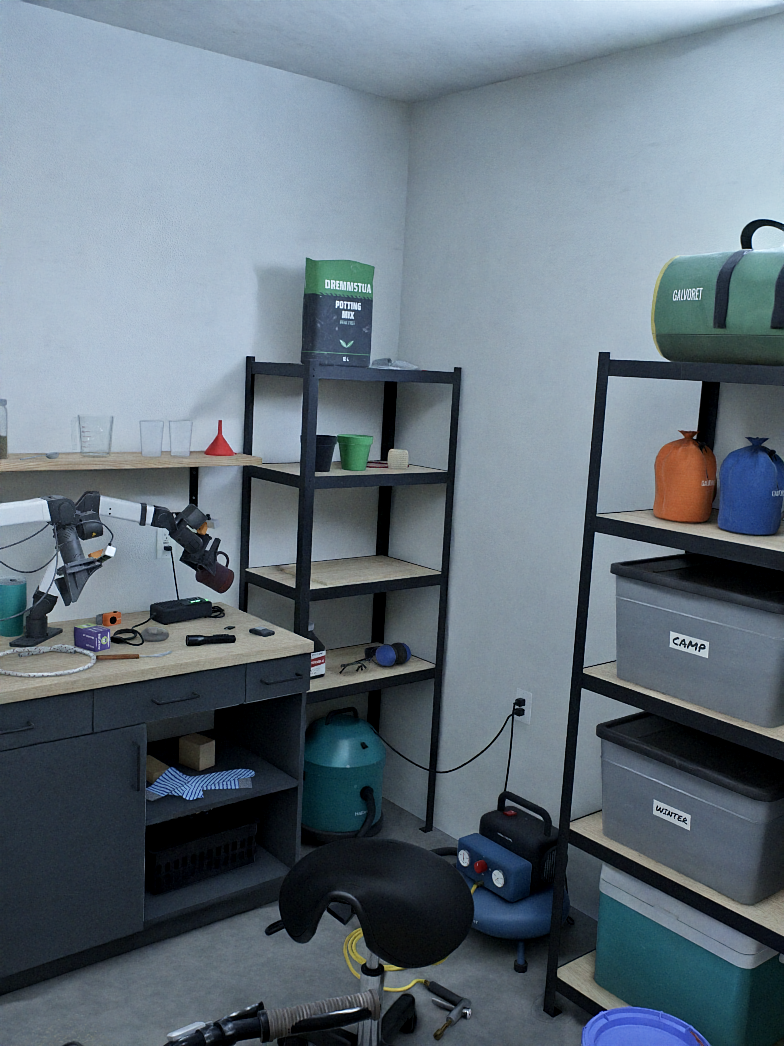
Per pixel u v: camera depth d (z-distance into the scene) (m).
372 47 3.169
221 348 3.492
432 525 3.883
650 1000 2.665
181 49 3.237
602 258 3.181
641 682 2.602
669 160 2.971
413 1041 2.713
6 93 2.928
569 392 3.317
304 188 3.600
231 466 3.590
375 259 3.843
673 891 2.504
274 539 3.753
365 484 3.472
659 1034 2.422
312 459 3.313
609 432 3.200
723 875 2.444
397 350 3.979
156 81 3.201
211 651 3.034
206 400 3.487
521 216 3.434
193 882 3.222
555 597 3.418
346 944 3.130
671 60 2.946
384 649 3.775
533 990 2.964
